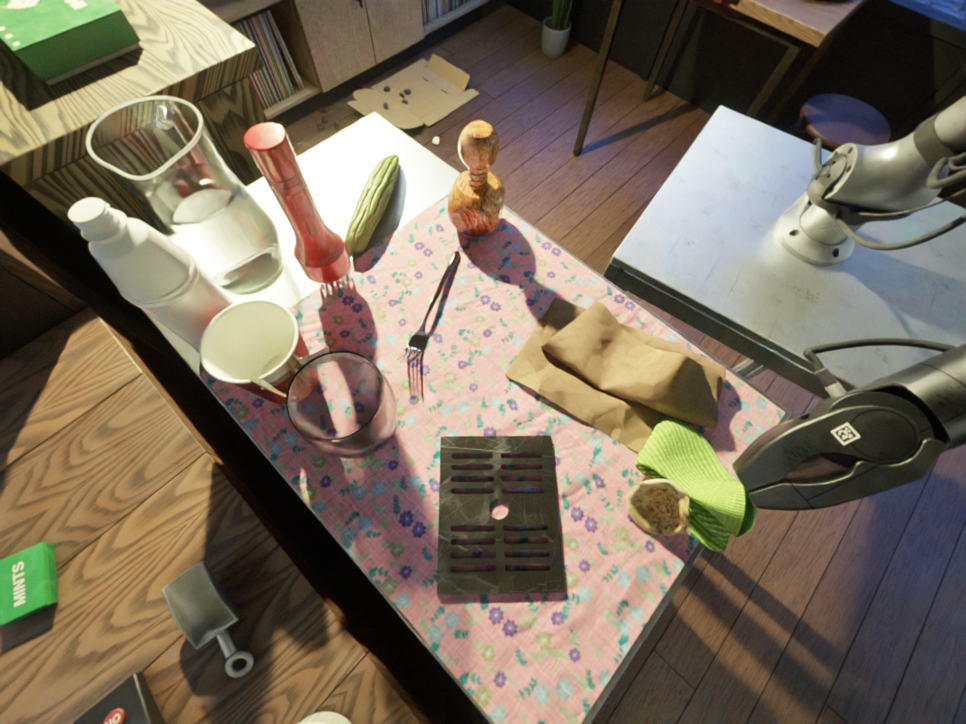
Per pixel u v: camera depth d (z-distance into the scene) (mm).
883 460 299
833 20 1096
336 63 1862
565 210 1789
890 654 1142
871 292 566
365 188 540
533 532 402
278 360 466
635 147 1970
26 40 478
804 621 1169
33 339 522
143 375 505
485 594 383
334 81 1910
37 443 467
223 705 376
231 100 582
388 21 1913
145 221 602
